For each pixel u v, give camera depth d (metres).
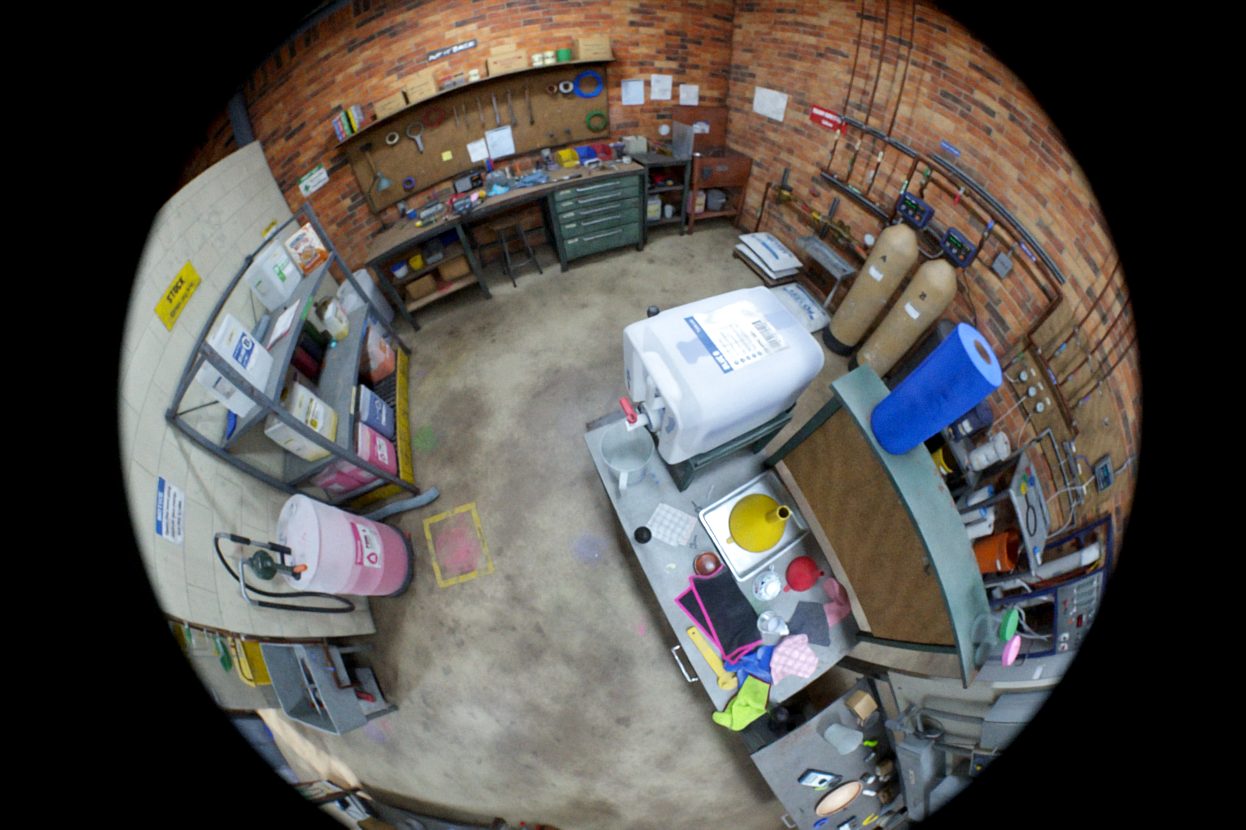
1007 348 0.939
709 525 0.909
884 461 0.408
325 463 1.120
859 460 0.585
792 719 0.823
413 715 0.950
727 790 0.746
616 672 1.254
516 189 1.966
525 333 2.367
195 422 0.396
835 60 0.890
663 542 0.891
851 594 1.366
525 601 1.448
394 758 0.660
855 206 1.705
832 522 0.735
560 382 2.131
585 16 1.038
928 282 1.186
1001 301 0.884
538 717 1.085
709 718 1.078
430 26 0.620
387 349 1.999
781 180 2.205
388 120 1.195
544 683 1.206
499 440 1.925
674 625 0.764
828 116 1.364
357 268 2.111
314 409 1.038
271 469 0.955
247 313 0.856
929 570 0.401
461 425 1.980
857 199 1.623
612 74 1.654
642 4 0.994
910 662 1.010
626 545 1.612
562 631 1.370
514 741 0.973
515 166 2.167
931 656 0.974
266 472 0.905
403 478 1.653
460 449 1.894
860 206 1.662
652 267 2.742
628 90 1.842
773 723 0.861
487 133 1.756
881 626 0.558
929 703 0.260
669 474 0.997
